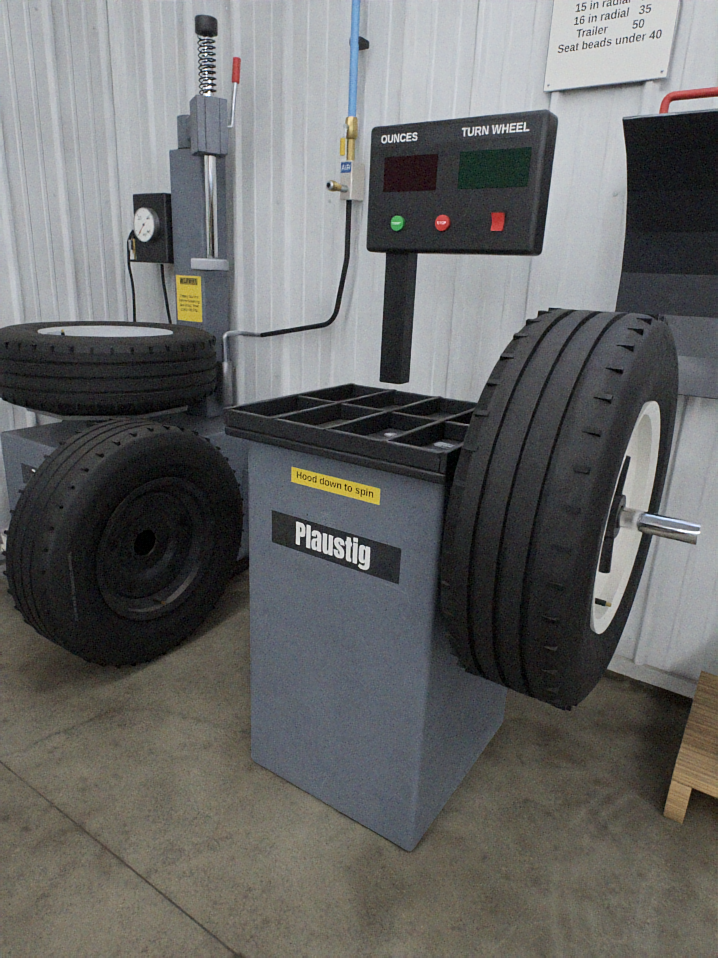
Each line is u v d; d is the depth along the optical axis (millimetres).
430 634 1137
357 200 2009
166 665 1870
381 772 1280
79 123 2439
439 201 1350
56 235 2454
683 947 1132
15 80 2222
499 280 1868
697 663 1804
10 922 1126
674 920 1180
